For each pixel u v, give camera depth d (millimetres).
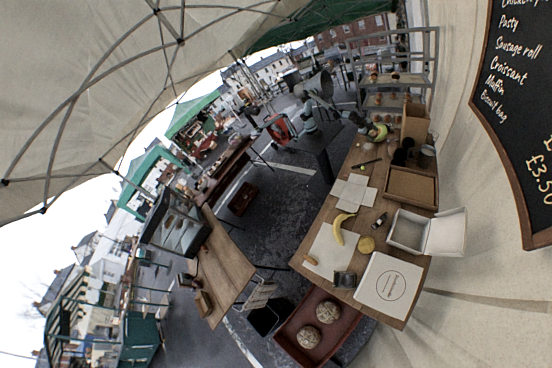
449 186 394
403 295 243
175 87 1260
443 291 201
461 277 157
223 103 9079
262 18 920
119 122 771
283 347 511
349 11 1405
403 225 429
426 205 381
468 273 137
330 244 551
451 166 410
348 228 555
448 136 445
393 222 437
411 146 505
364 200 588
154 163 5042
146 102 1019
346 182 700
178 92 1328
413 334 189
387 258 342
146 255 3116
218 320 498
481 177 177
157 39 474
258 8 731
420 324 196
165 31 469
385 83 672
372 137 669
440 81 432
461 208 196
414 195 439
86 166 457
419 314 239
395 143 603
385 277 309
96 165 622
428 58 323
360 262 444
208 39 1018
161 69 828
